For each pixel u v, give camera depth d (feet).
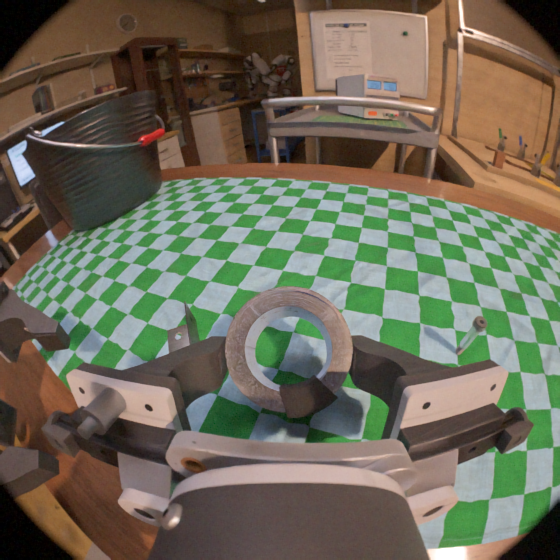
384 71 2.542
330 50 2.549
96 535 0.220
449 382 0.192
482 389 0.188
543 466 0.235
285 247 0.935
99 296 0.821
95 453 0.168
